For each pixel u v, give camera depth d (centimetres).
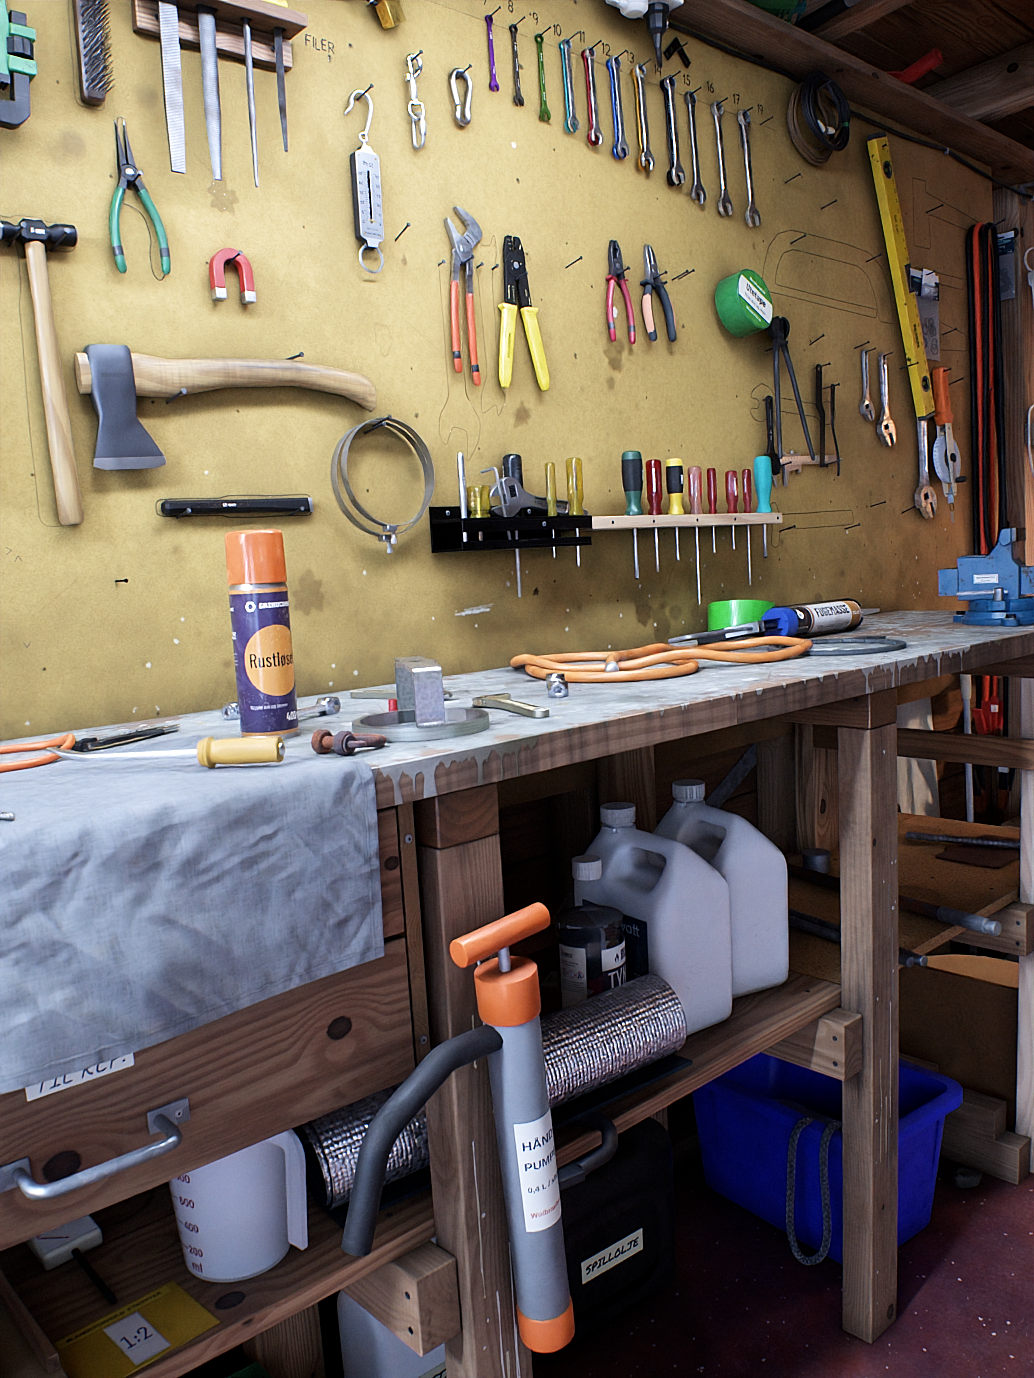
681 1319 157.1
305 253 135.1
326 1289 92.8
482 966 94.6
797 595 210.6
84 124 115.8
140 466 120.6
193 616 127.8
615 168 171.3
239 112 128.0
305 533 137.3
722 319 188.1
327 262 137.3
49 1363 80.4
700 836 154.0
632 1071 118.7
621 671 134.0
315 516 138.2
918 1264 165.5
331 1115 101.8
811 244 208.5
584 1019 116.1
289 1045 84.3
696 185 182.4
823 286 211.9
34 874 68.4
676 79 180.1
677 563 186.0
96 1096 74.1
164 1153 73.0
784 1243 173.3
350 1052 88.2
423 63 145.4
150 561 123.9
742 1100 174.5
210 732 111.3
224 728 113.7
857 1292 149.7
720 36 185.7
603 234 170.2
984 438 252.4
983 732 261.3
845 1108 147.9
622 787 172.9
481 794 95.2
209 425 127.8
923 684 246.3
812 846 211.5
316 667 139.4
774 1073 202.1
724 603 183.8
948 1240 170.8
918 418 235.1
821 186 210.0
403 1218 100.8
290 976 81.3
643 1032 117.5
